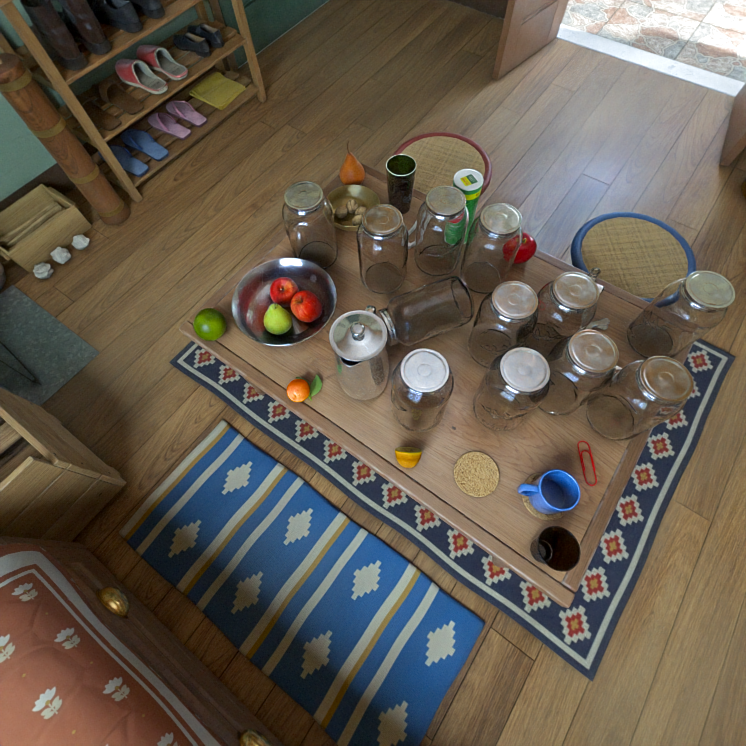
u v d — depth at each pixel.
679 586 1.155
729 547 1.193
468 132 1.939
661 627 1.117
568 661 1.080
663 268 1.126
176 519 1.251
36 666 0.730
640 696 1.057
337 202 1.154
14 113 1.549
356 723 1.041
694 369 1.408
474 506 0.833
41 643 0.755
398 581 1.167
